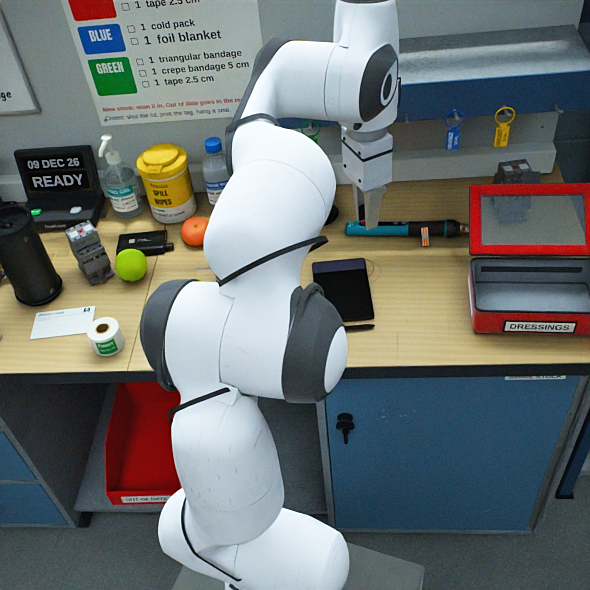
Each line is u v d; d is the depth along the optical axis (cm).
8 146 166.3
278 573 81.8
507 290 132.2
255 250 63.7
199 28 140.9
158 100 153.7
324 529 84.8
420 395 136.3
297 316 64.2
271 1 136.2
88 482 196.4
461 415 140.3
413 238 146.6
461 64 129.4
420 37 138.9
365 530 181.4
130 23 141.2
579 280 130.6
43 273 141.5
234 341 65.3
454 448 149.4
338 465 158.2
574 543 183.5
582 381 129.3
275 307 65.2
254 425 67.1
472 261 130.0
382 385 134.8
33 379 134.4
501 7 133.8
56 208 164.5
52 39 145.4
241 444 65.8
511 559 182.6
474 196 132.7
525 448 147.4
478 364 121.6
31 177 164.9
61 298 147.1
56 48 146.8
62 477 184.6
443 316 130.3
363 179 103.9
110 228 162.0
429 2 134.1
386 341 127.8
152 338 69.0
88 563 196.4
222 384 67.4
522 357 121.4
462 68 128.3
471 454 150.7
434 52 133.8
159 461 197.9
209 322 66.4
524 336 124.6
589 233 127.3
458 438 146.5
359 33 84.7
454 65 129.4
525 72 124.6
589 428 168.0
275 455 72.2
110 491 185.2
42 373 132.8
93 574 193.9
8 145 166.1
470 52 132.1
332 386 67.0
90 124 160.1
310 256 146.6
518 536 186.7
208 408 66.9
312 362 63.5
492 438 145.5
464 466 154.5
